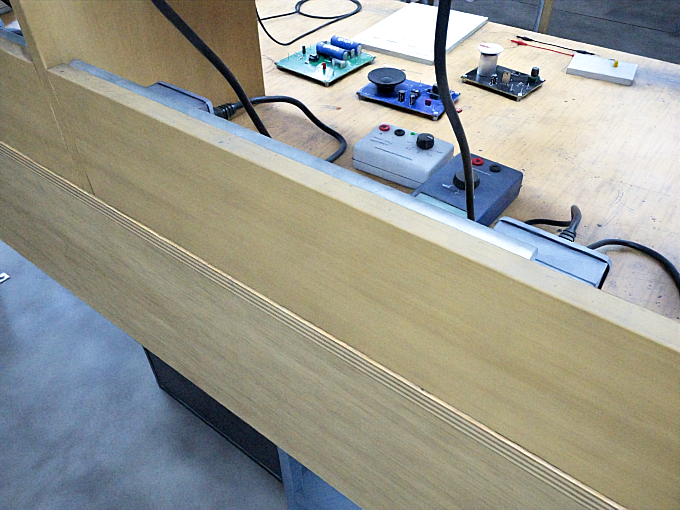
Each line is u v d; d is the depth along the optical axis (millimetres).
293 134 647
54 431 1315
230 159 375
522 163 596
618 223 519
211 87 627
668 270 472
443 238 300
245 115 683
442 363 355
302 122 668
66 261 746
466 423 373
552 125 655
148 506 1181
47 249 771
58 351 1492
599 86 729
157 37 545
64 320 1573
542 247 323
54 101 494
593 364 278
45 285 1678
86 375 1433
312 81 751
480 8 3423
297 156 367
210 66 614
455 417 377
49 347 1502
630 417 282
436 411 387
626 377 269
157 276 572
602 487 326
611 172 581
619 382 274
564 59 793
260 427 636
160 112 410
